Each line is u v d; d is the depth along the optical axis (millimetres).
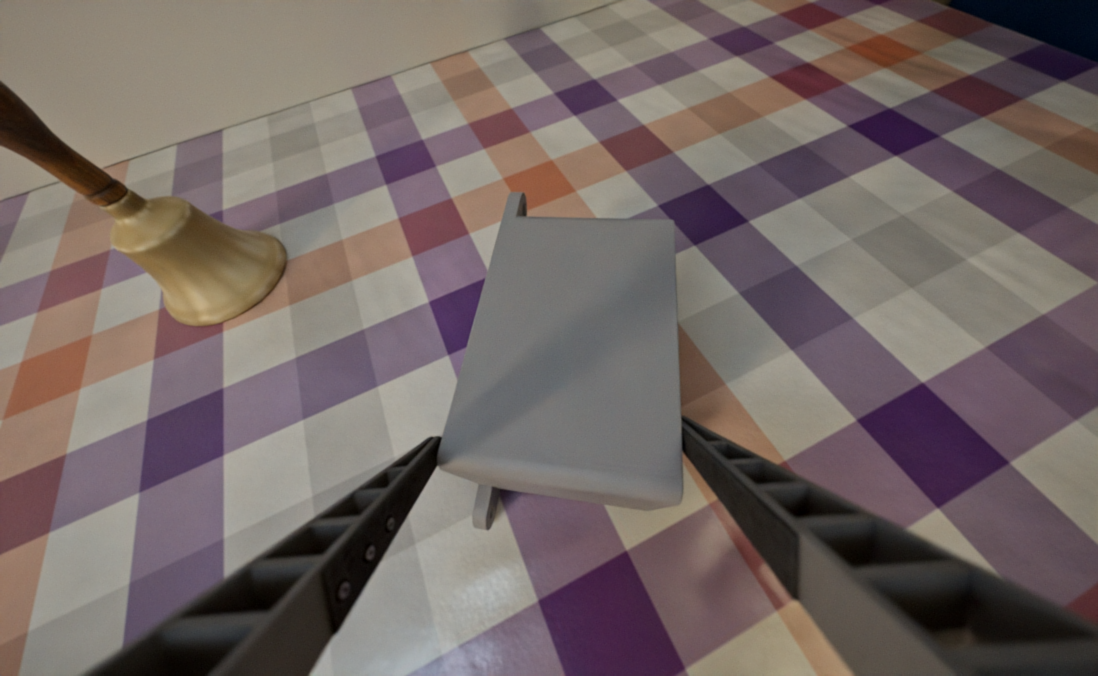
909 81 293
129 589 163
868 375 181
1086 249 205
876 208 232
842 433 169
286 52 321
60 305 251
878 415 172
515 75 348
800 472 163
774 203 242
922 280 204
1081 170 233
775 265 218
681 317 206
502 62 362
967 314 192
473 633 145
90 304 249
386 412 193
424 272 238
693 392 184
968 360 181
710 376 188
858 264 213
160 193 304
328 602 60
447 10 347
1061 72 282
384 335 217
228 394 206
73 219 297
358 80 360
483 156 292
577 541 157
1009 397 171
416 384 200
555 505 165
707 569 148
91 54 276
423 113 329
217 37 297
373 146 311
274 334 224
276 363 214
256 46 311
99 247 277
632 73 332
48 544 175
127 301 248
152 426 201
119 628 156
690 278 218
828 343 191
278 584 62
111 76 289
